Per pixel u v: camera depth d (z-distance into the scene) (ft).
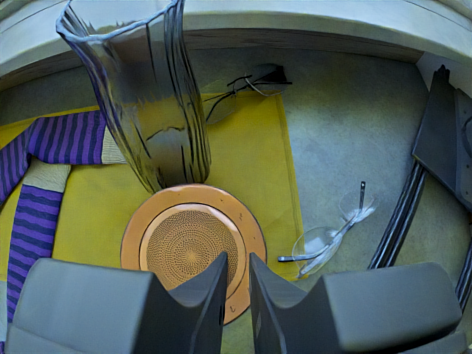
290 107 1.067
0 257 0.767
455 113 1.065
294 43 1.144
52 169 0.880
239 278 0.683
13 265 0.746
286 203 0.940
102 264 0.823
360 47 1.163
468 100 1.074
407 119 1.114
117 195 0.901
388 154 1.042
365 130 1.067
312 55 1.174
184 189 0.738
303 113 1.063
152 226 0.705
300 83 1.111
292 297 0.235
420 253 0.921
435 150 0.974
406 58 1.214
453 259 0.922
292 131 1.033
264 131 1.020
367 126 1.075
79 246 0.832
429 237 0.944
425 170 0.961
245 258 0.700
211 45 1.118
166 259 0.687
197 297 0.233
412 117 1.122
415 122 1.115
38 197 0.841
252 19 0.814
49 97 1.009
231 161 0.972
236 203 0.737
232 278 0.682
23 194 0.837
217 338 0.311
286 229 0.912
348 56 1.199
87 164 0.909
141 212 0.709
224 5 0.781
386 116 1.104
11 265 0.745
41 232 0.803
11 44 0.706
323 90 1.111
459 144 0.981
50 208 0.835
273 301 0.222
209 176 0.949
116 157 0.915
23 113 0.976
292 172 0.978
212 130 1.004
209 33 1.049
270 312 0.213
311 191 0.964
